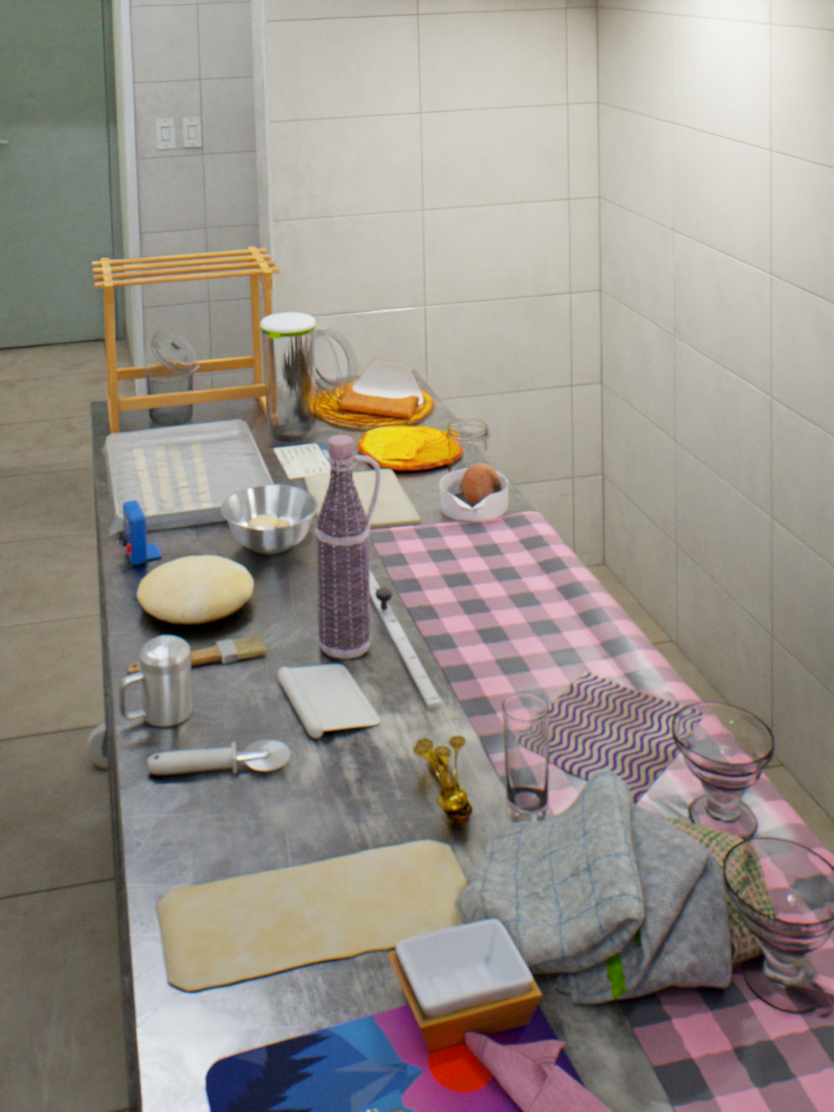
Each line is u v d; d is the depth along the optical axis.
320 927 1.315
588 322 3.703
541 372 3.686
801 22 2.634
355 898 1.353
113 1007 2.251
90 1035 2.194
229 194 4.694
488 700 1.698
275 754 1.585
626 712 1.659
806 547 2.707
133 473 2.464
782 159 2.728
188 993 1.241
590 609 1.907
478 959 1.240
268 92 3.470
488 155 3.605
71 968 2.340
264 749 1.596
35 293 6.007
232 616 1.935
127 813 1.502
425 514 2.256
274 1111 1.108
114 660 1.826
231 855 1.427
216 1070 1.150
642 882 1.260
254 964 1.270
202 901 1.356
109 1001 2.264
